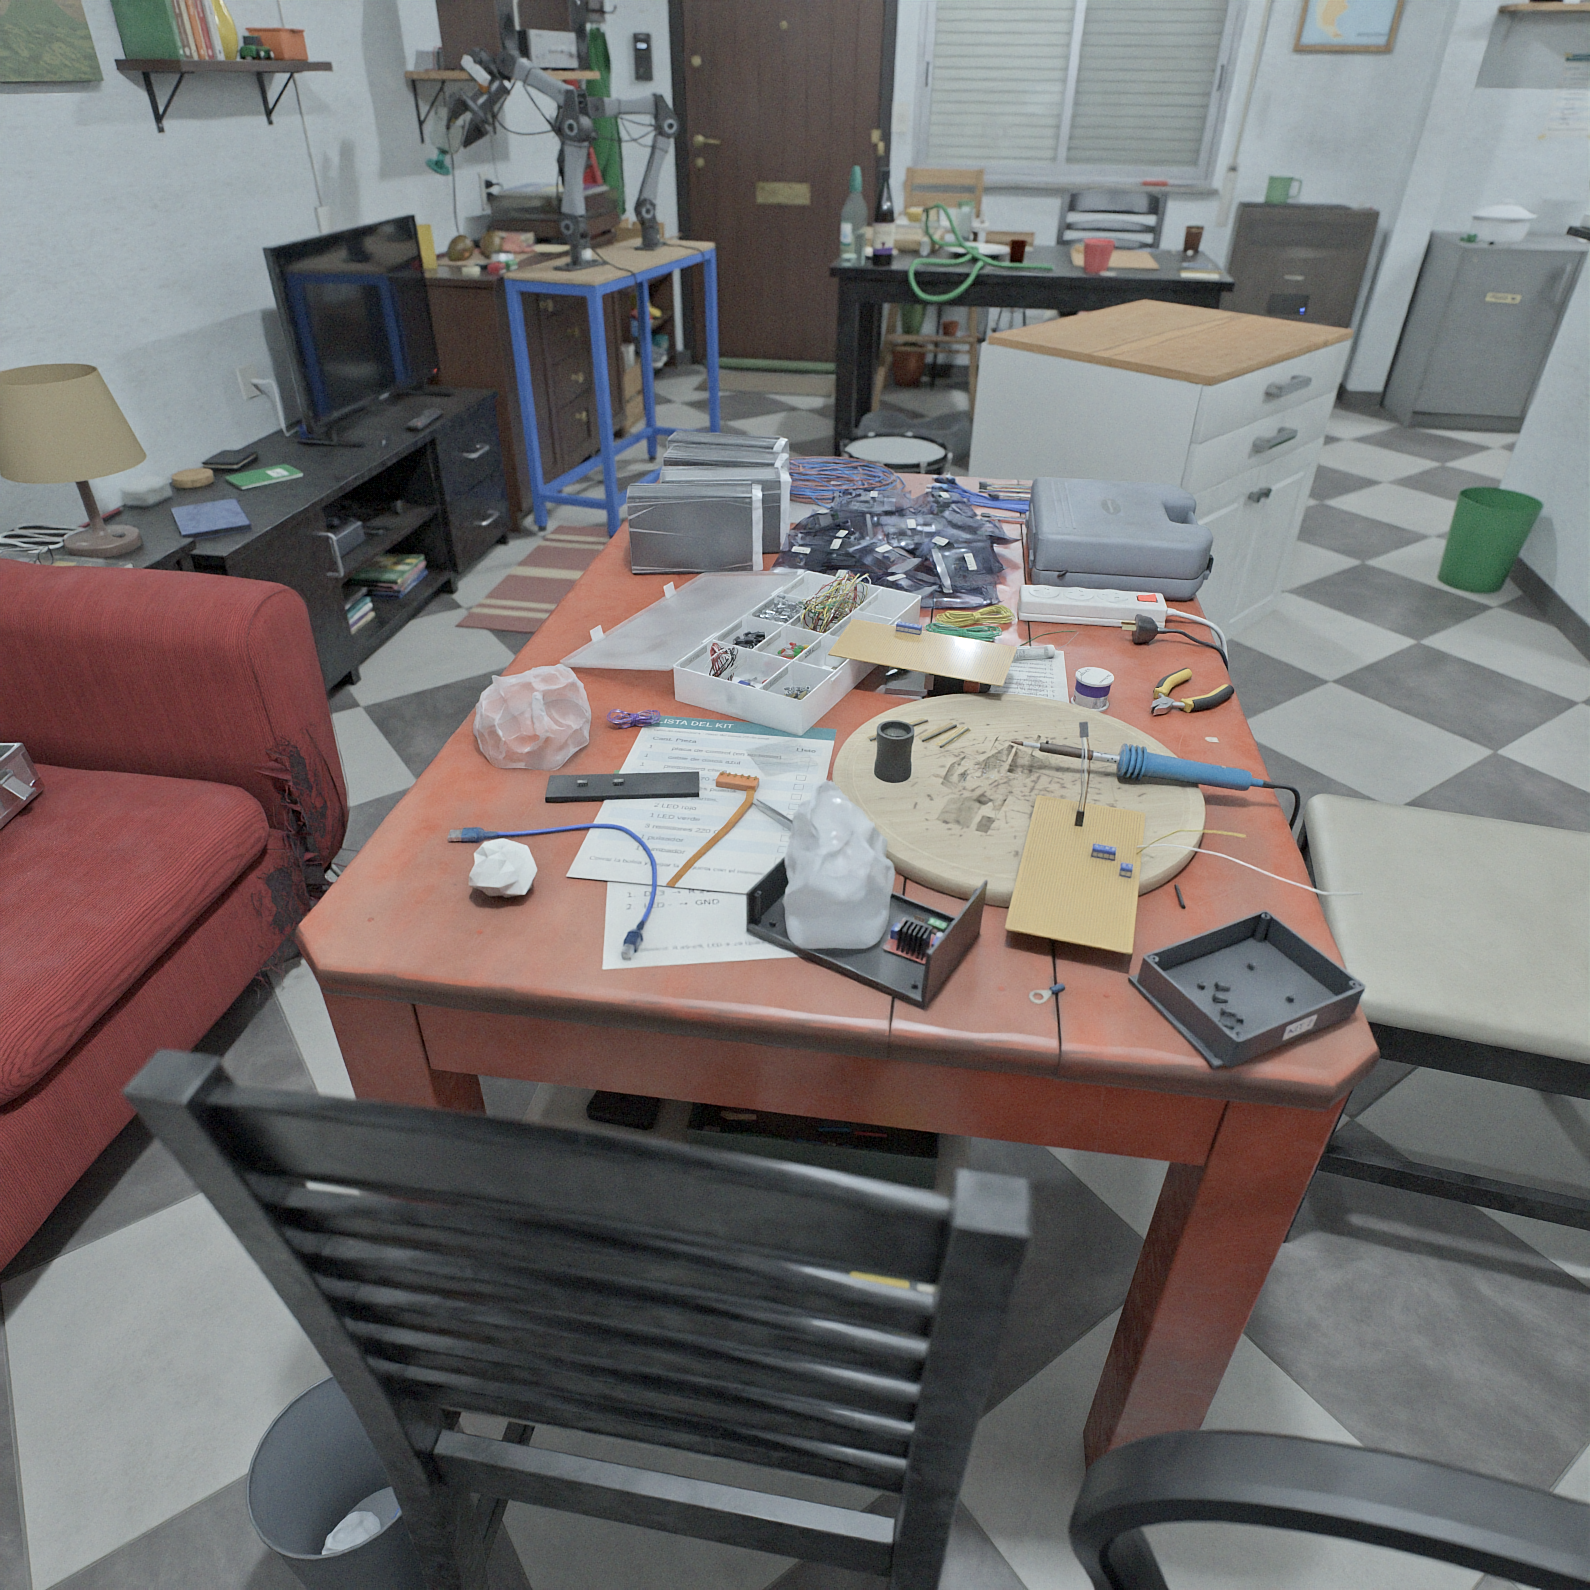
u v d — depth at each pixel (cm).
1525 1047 121.0
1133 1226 151.2
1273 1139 85.2
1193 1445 67.9
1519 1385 133.4
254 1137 56.0
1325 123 479.9
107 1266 144.7
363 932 89.6
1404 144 479.2
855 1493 122.5
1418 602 331.4
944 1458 66.2
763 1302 58.9
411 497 313.6
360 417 308.6
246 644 159.4
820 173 524.8
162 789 164.8
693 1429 76.0
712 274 394.1
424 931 89.7
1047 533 144.8
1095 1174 158.3
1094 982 85.5
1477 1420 129.8
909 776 106.1
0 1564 115.9
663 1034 89.4
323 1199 61.3
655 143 360.8
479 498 335.2
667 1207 52.7
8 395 186.6
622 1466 85.0
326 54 303.0
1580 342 321.5
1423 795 242.5
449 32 327.9
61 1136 135.7
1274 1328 139.1
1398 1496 60.9
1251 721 269.5
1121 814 100.5
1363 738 263.1
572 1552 117.4
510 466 360.1
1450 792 243.7
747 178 531.4
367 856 98.2
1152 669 130.4
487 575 342.0
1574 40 450.2
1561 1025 119.9
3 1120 128.0
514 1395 77.8
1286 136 484.9
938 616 140.6
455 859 97.9
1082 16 475.1
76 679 167.0
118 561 201.2
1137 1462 69.6
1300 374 269.6
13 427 188.7
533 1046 92.7
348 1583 100.2
